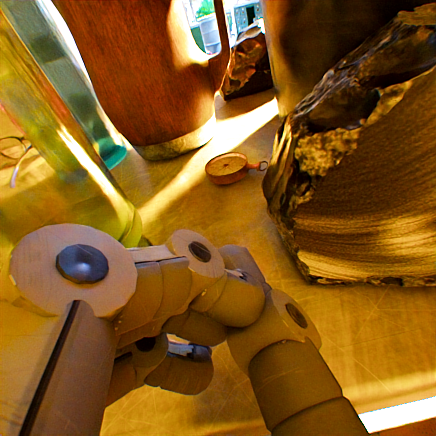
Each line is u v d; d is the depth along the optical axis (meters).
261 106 0.329
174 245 0.052
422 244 0.089
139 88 0.216
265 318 0.059
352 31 0.146
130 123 0.242
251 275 0.070
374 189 0.080
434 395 0.099
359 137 0.070
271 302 0.061
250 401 0.095
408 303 0.105
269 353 0.054
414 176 0.074
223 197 0.199
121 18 0.189
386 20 0.135
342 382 0.092
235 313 0.056
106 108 0.244
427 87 0.060
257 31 0.333
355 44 0.150
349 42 0.151
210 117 0.273
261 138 0.258
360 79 0.075
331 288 0.119
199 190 0.216
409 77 0.062
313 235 0.098
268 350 0.055
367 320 0.105
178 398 0.102
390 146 0.070
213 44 6.041
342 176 0.079
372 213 0.086
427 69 0.059
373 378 0.090
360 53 0.078
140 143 0.265
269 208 0.121
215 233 0.170
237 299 0.056
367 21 0.139
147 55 0.206
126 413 0.103
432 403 0.516
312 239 0.100
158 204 0.217
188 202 0.207
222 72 0.249
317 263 0.108
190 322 0.067
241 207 0.183
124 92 0.220
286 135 0.096
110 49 0.201
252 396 0.096
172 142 0.259
